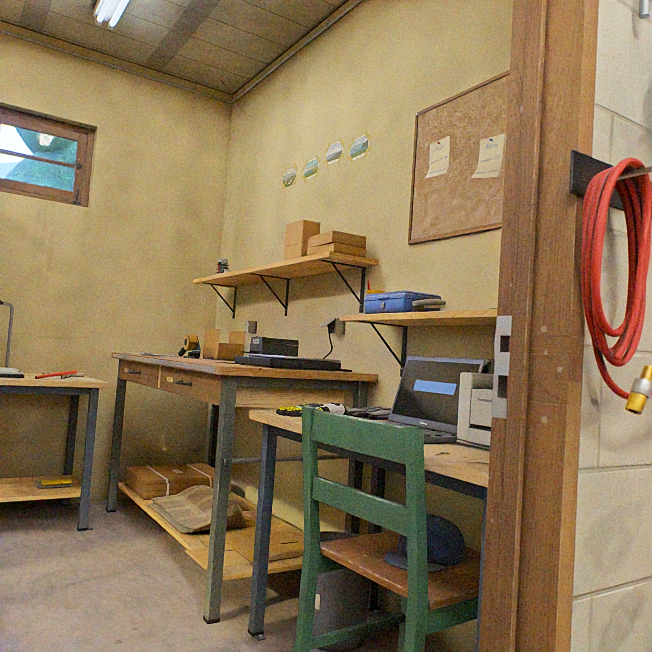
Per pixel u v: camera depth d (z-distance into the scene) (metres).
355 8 2.828
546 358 0.966
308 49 3.190
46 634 1.909
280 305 3.207
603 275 0.984
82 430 3.505
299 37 3.251
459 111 2.148
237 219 3.798
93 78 3.555
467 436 1.521
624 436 1.013
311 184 3.037
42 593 2.213
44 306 3.400
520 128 1.053
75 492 3.014
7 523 3.008
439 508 2.082
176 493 3.119
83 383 2.943
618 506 1.001
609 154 0.996
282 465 3.039
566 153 0.968
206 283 3.606
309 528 1.556
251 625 1.998
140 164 3.702
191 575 2.486
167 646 1.885
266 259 3.398
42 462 3.387
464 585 1.367
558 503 0.925
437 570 1.442
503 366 1.038
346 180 2.765
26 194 3.419
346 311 2.672
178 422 3.820
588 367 0.959
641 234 0.906
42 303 3.394
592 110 0.971
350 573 1.927
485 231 2.013
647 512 1.050
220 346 3.186
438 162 2.218
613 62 1.004
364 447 1.381
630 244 0.963
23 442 3.335
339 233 2.451
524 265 1.005
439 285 2.179
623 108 1.019
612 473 0.993
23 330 3.340
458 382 1.666
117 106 3.630
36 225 3.381
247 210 3.679
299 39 3.271
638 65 1.046
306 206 3.061
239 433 3.501
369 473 2.431
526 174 1.018
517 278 1.015
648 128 1.062
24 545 2.708
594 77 0.974
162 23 3.204
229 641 1.945
